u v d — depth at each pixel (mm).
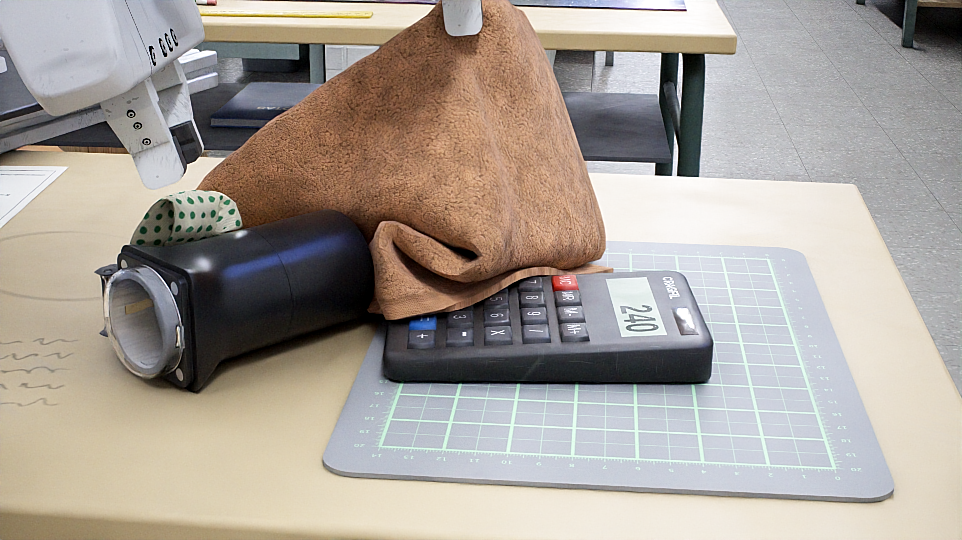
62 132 1045
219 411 597
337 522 510
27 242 808
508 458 554
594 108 1805
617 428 581
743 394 615
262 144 703
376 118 689
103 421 586
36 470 544
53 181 929
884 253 807
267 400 608
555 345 621
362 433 574
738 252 799
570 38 1507
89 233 825
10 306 711
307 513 516
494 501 526
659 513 519
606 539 501
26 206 875
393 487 535
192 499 524
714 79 5023
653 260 784
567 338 624
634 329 634
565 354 616
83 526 518
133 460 553
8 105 975
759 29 6047
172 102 657
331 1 1671
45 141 1617
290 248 645
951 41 5844
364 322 696
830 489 533
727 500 529
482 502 525
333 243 660
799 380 629
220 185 716
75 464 549
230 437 574
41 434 574
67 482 535
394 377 620
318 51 3951
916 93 4849
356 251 665
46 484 533
